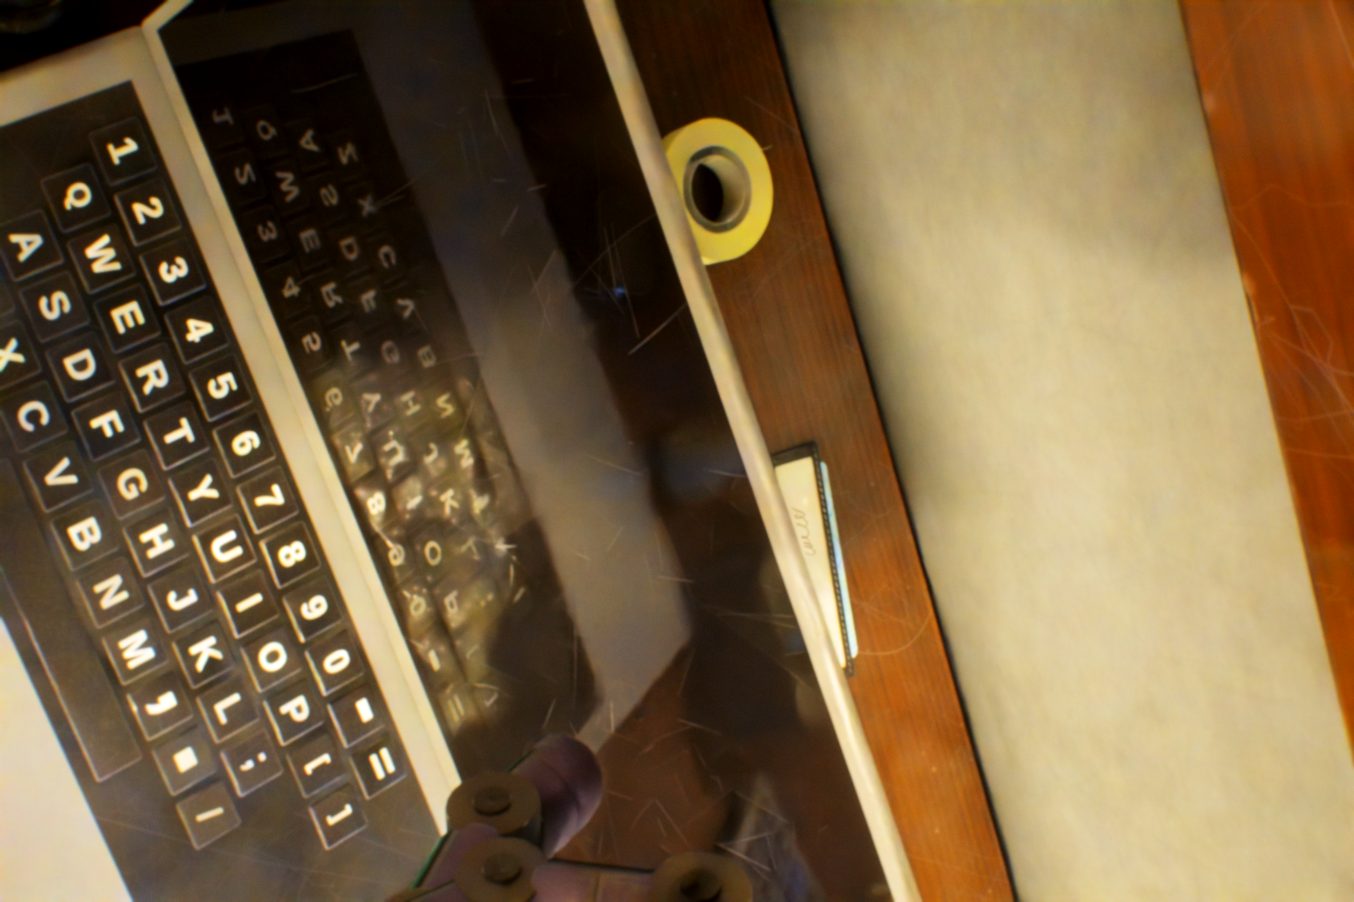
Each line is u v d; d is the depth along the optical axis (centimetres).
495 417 44.8
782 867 43.6
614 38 35.7
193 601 51.5
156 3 52.2
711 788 44.5
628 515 42.2
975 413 62.7
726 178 62.3
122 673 50.4
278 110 46.5
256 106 47.3
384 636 54.9
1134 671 59.2
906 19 57.7
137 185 50.5
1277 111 10.9
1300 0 10.4
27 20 48.3
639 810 47.7
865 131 62.7
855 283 67.4
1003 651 67.0
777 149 64.2
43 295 49.1
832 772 40.4
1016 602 64.8
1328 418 11.5
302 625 53.3
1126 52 48.4
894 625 67.6
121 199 50.1
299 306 50.2
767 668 40.6
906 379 66.4
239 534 52.2
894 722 67.7
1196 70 11.5
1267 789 54.6
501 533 47.0
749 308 63.7
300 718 53.3
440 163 42.0
